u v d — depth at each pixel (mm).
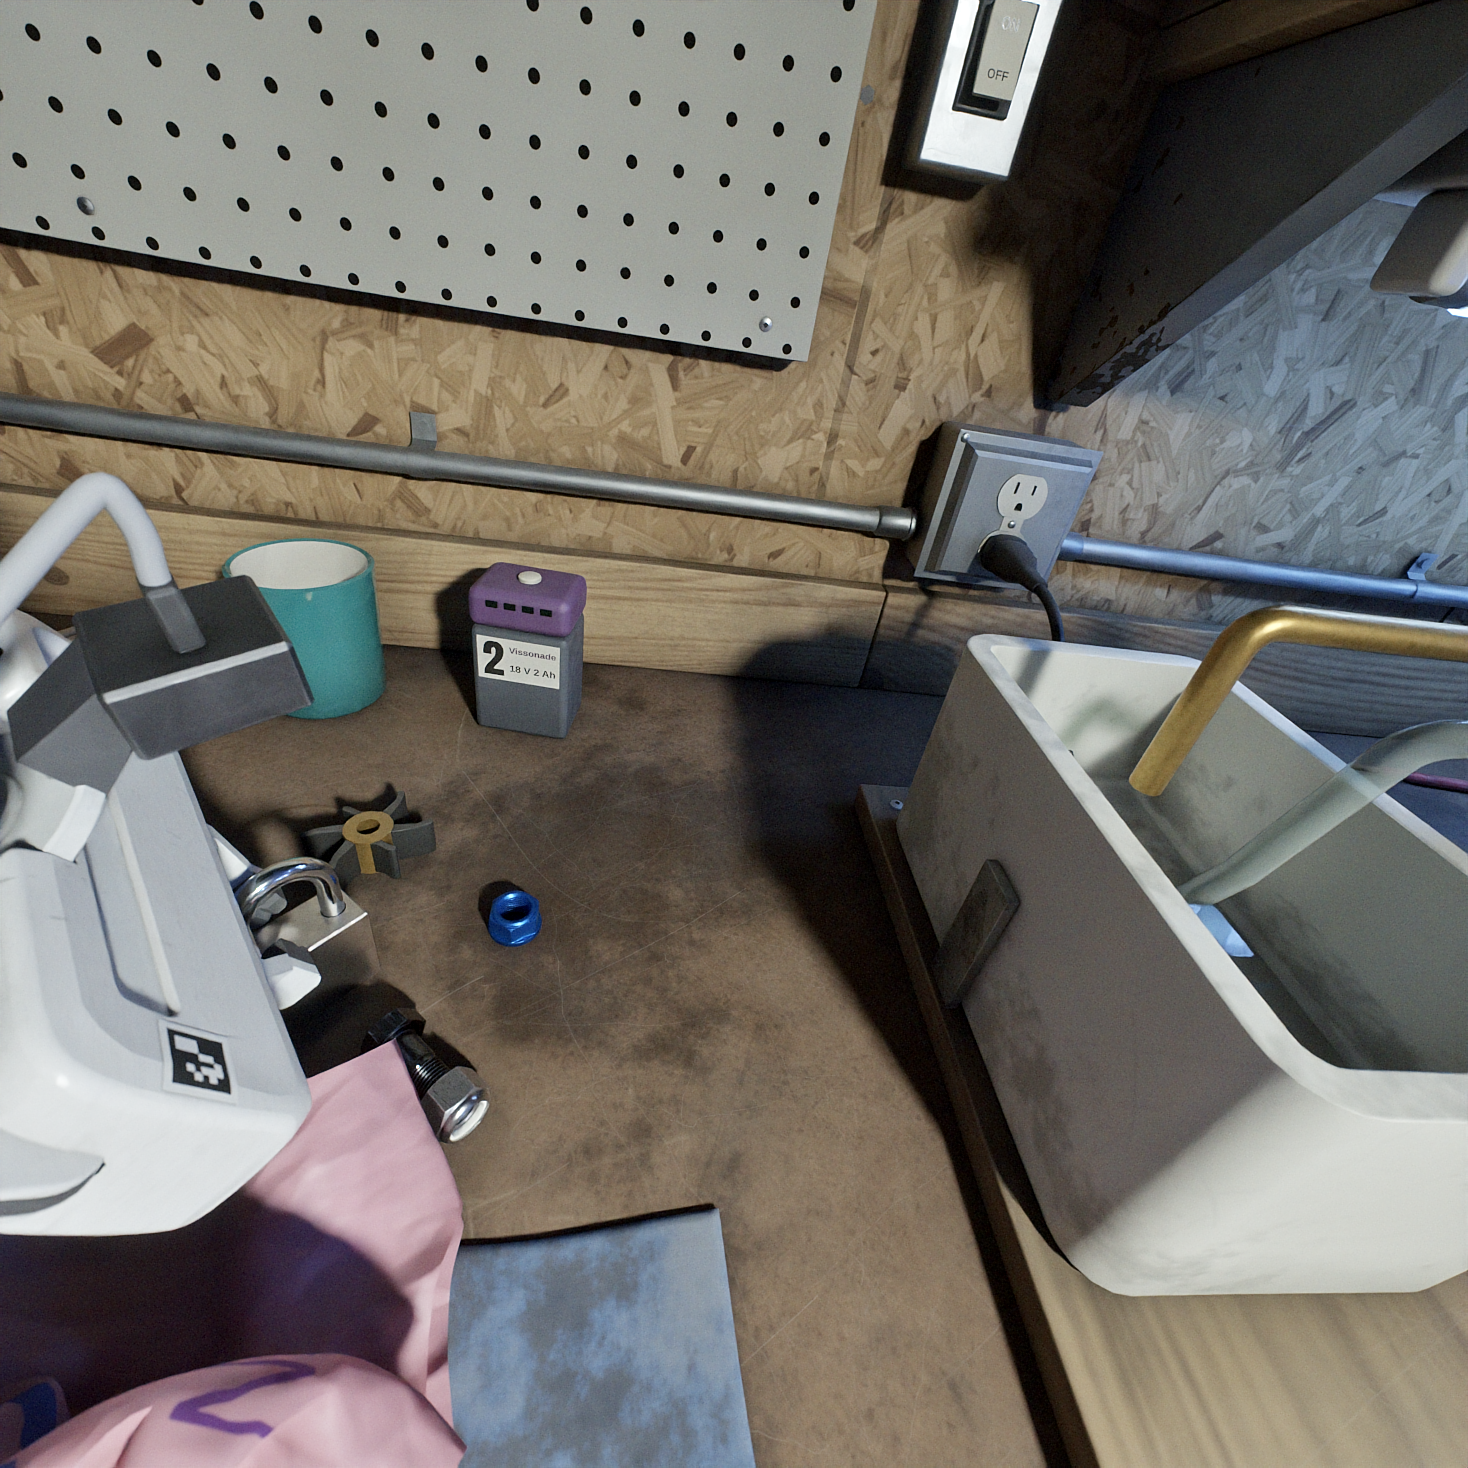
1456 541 565
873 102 380
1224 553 556
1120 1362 220
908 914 361
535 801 415
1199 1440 208
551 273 391
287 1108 173
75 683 169
